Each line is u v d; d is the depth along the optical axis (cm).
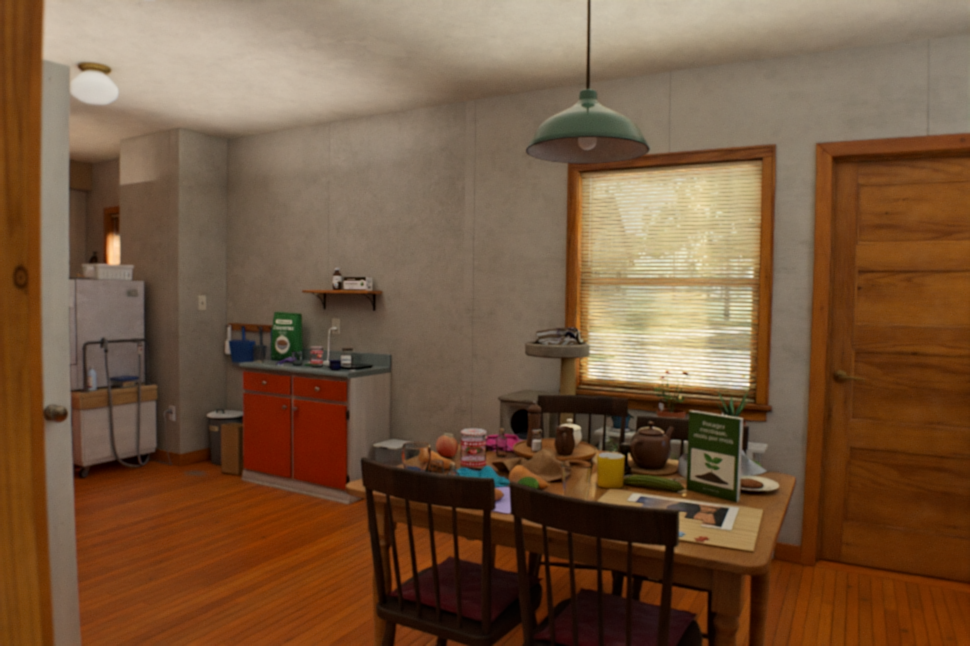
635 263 373.4
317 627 262.4
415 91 400.8
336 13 287.5
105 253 617.3
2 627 59.4
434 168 432.8
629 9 279.1
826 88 318.6
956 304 302.5
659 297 367.3
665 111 358.1
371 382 437.1
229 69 361.0
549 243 394.6
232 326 531.3
